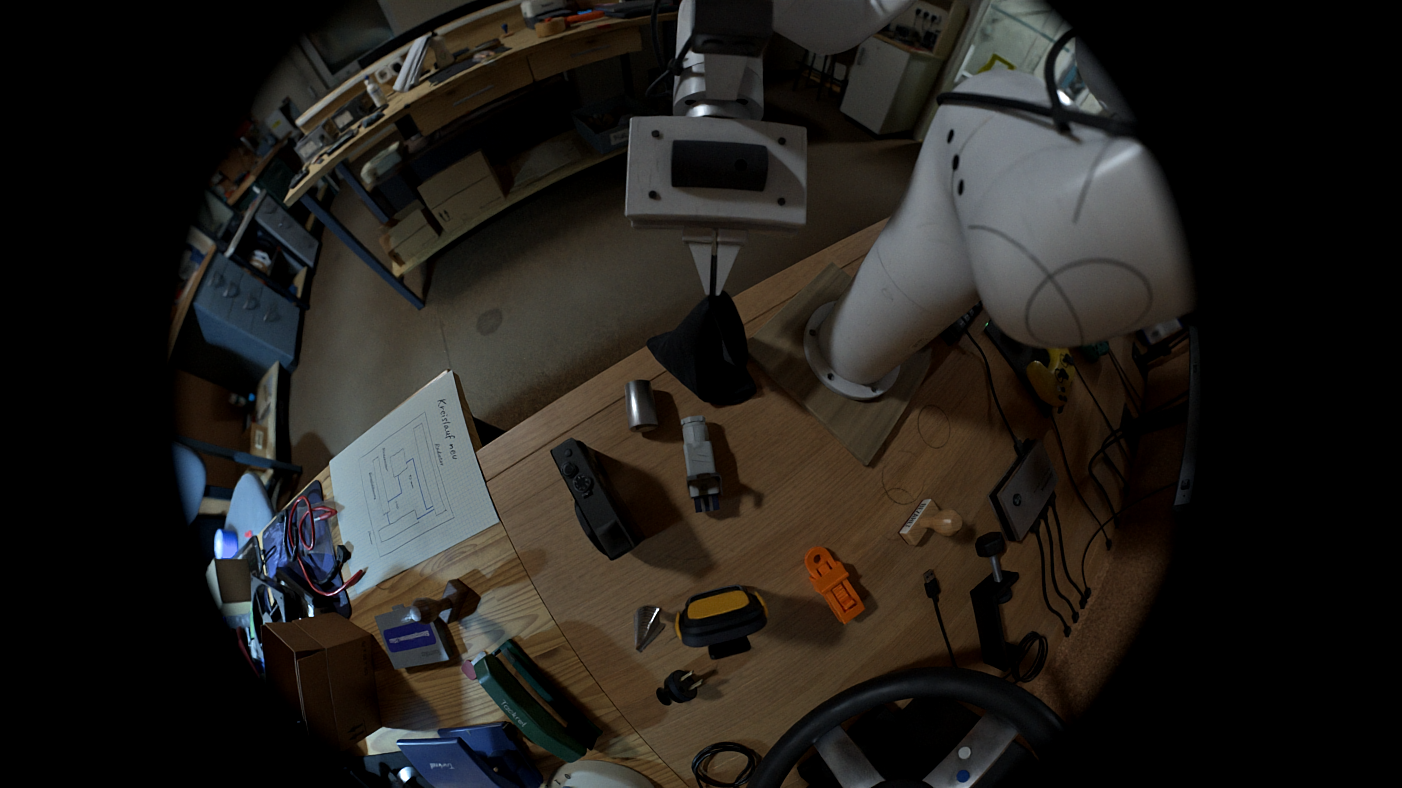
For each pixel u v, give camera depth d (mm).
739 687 237
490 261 1380
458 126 1159
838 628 256
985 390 344
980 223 91
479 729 194
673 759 202
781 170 209
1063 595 221
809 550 281
